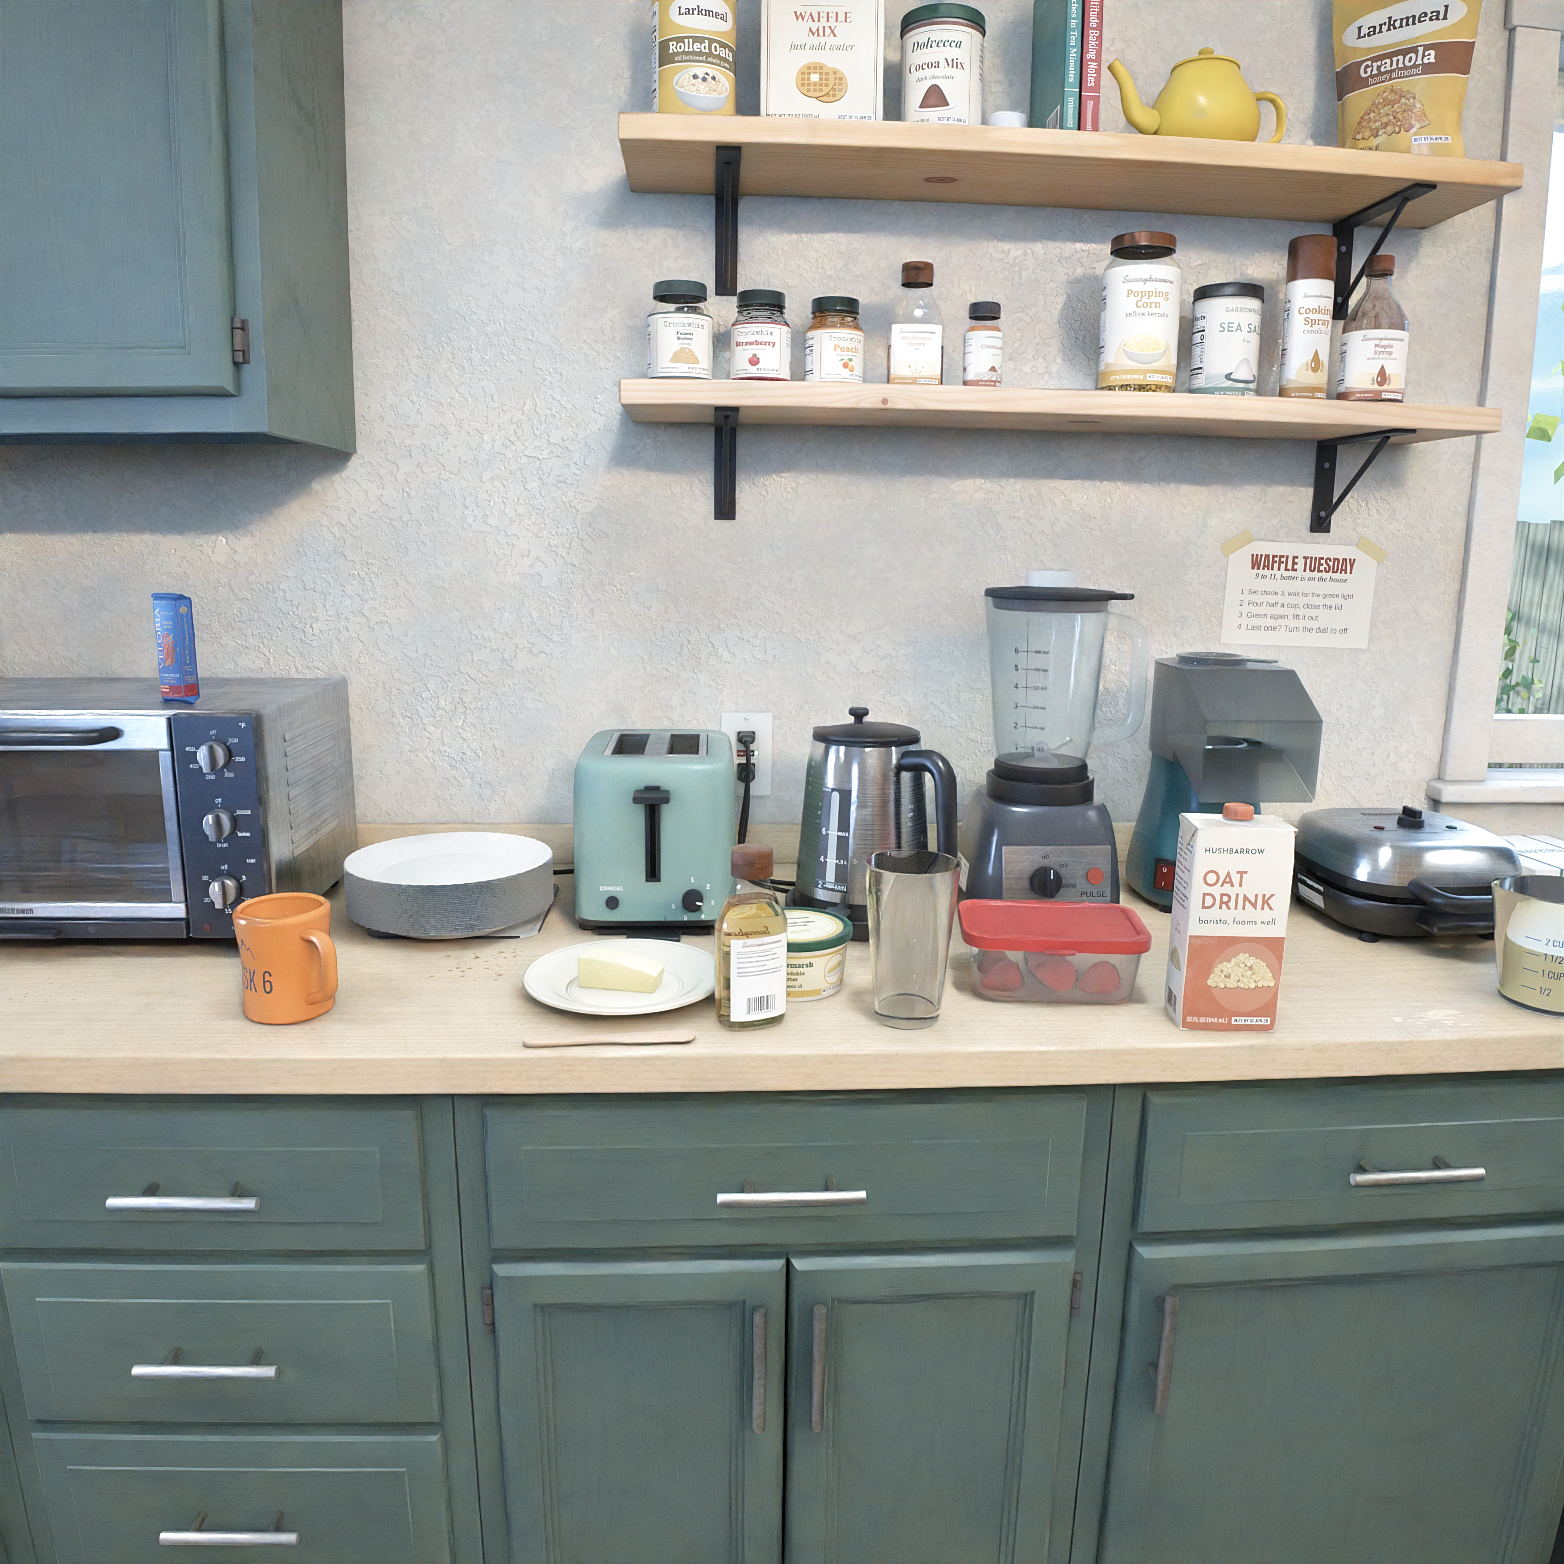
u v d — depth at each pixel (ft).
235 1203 3.259
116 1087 3.207
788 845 5.237
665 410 4.433
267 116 3.761
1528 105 4.784
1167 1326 3.530
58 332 3.715
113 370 3.722
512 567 4.972
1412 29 4.338
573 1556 3.738
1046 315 4.900
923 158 4.223
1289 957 4.112
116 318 3.719
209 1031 3.359
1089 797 4.406
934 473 5.003
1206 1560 3.906
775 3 4.282
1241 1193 3.581
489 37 4.548
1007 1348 3.676
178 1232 3.398
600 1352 3.588
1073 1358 3.741
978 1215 3.545
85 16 3.529
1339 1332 3.748
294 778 4.109
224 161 3.647
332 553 4.913
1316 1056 3.417
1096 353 4.943
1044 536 5.085
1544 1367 3.828
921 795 4.312
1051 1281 3.600
